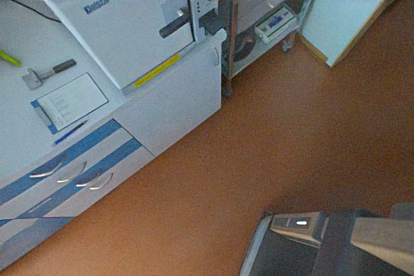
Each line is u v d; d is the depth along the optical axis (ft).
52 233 4.965
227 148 5.810
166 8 2.451
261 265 4.303
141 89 3.118
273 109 6.092
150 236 5.267
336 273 1.831
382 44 6.567
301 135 5.886
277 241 4.410
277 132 5.915
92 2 1.974
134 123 3.759
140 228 5.316
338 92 6.202
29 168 2.896
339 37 5.693
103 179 4.557
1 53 3.167
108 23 2.177
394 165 5.660
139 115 3.678
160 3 2.369
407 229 1.415
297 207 5.406
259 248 4.379
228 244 5.202
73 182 3.949
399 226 1.472
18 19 3.398
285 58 6.509
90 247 5.230
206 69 3.945
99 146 3.627
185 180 5.599
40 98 3.075
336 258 1.903
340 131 5.904
